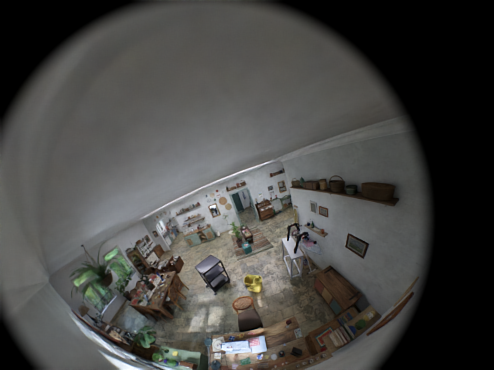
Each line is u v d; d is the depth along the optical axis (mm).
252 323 1433
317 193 1557
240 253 4412
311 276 1892
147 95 66
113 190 263
